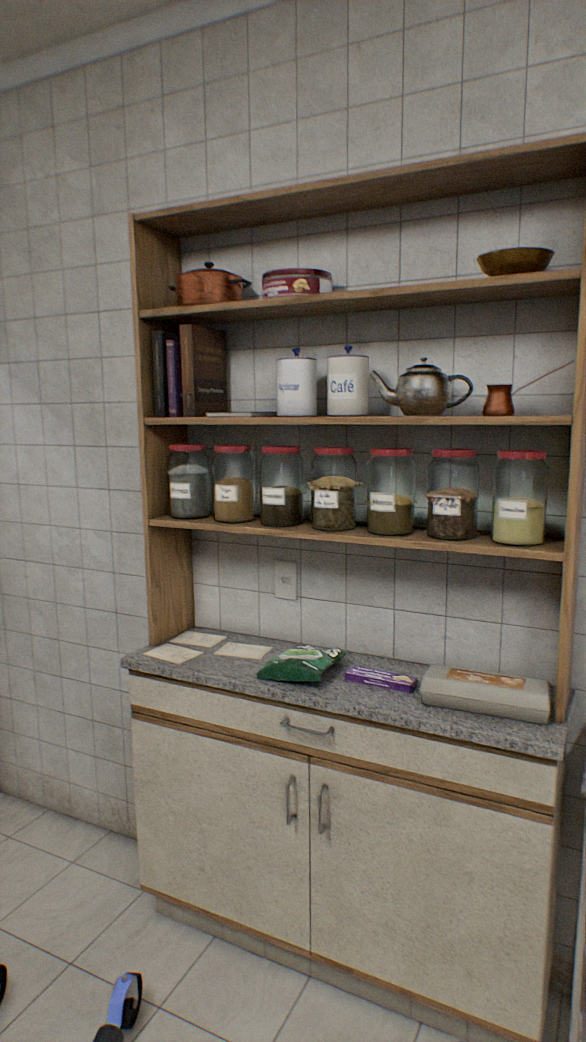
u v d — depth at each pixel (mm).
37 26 1927
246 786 1797
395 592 1854
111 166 2059
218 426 2032
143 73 1957
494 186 1546
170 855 1969
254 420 1725
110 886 2239
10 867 2337
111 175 2065
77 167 2119
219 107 1864
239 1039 1688
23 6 1832
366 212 1723
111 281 2129
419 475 1770
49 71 2100
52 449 2363
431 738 1527
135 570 2275
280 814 1760
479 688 1530
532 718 1490
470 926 1558
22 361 2361
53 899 2181
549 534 1644
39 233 2233
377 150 1686
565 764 1715
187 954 1955
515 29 1505
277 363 1740
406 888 1621
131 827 2484
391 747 1578
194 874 1936
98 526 2321
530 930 1492
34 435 2392
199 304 1773
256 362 1938
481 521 1714
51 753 2625
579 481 1427
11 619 2607
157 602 2002
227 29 1817
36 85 2141
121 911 2126
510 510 1491
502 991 1547
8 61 2114
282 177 1812
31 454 2414
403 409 1604
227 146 1872
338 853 1695
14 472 2469
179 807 1921
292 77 1756
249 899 1856
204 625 2178
